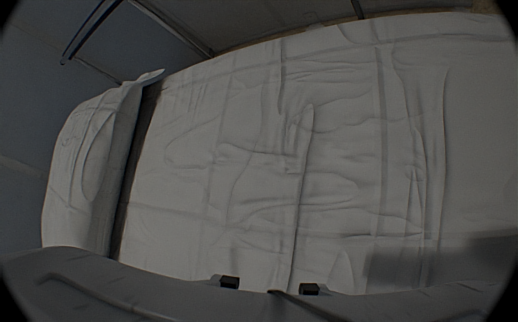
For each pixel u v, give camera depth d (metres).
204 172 0.407
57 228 0.454
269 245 0.308
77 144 0.484
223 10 1.347
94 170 0.461
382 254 0.232
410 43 0.274
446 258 0.189
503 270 0.139
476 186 0.190
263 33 1.516
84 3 0.922
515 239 0.141
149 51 1.319
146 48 1.300
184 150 0.452
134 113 0.524
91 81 1.029
